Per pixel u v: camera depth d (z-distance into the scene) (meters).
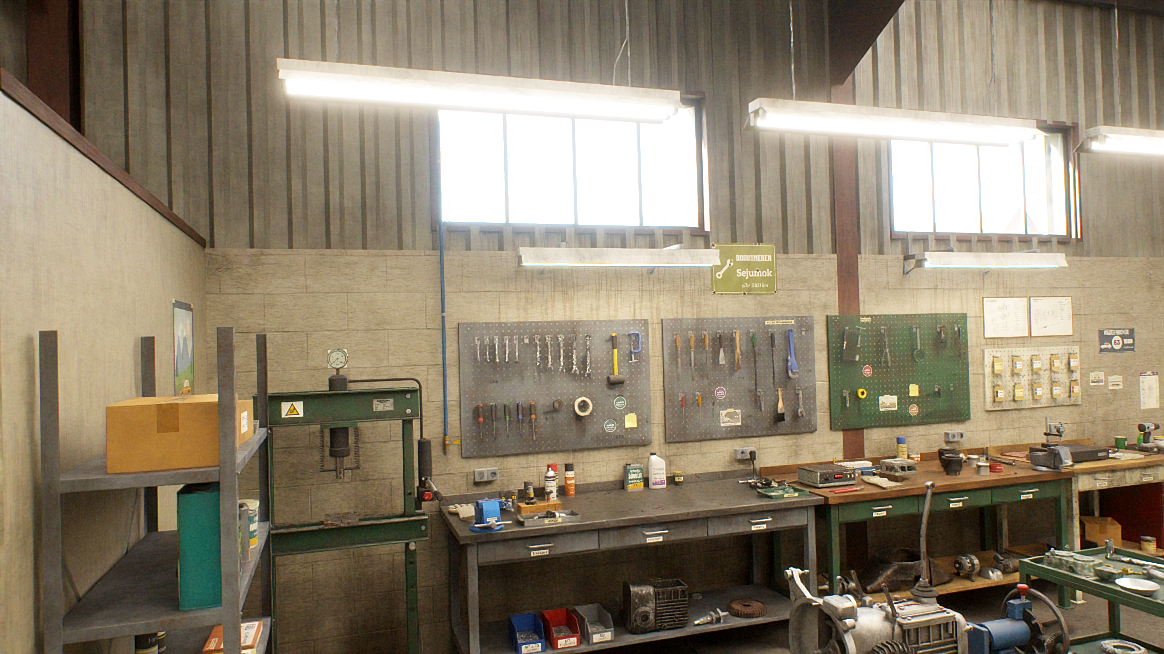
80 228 2.093
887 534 5.487
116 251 2.440
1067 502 5.160
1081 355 6.106
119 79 4.067
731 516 4.270
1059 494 5.021
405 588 4.434
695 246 5.100
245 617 4.167
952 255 5.146
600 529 4.029
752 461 5.090
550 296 4.748
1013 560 5.088
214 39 4.188
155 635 2.064
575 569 4.756
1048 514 5.960
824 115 3.292
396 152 4.500
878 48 5.564
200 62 4.191
